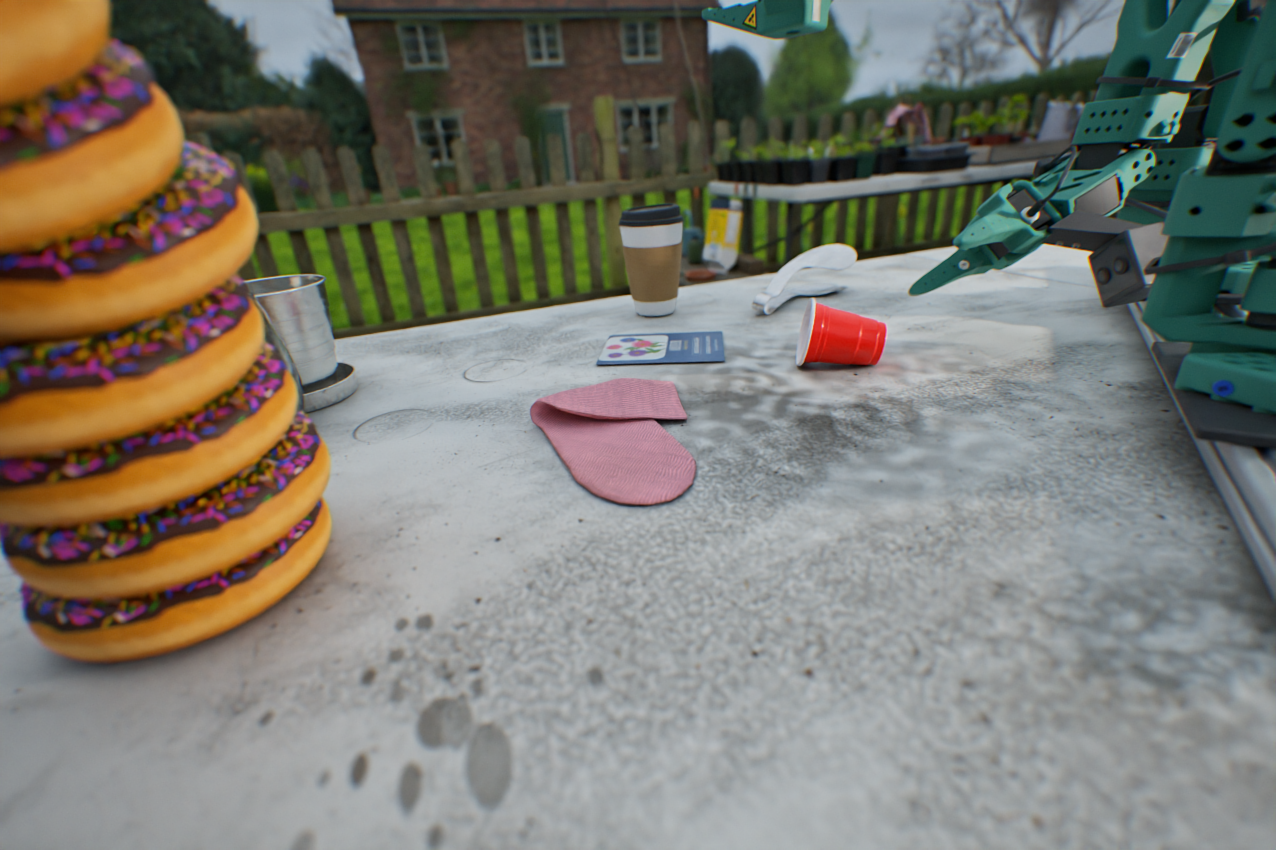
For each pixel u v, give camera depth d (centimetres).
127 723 19.6
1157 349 35.7
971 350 45.5
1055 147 230.9
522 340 57.0
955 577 22.8
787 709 18.1
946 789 15.6
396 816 16.0
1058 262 70.4
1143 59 41.5
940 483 28.9
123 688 21.0
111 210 16.0
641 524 27.7
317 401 43.9
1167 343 36.3
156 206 17.9
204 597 21.5
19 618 24.9
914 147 222.8
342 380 45.4
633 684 19.4
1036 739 16.7
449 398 44.4
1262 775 15.6
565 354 52.0
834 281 70.2
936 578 22.9
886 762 16.4
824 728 17.4
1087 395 36.7
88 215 15.5
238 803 16.8
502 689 19.6
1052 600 21.4
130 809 17.0
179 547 19.8
